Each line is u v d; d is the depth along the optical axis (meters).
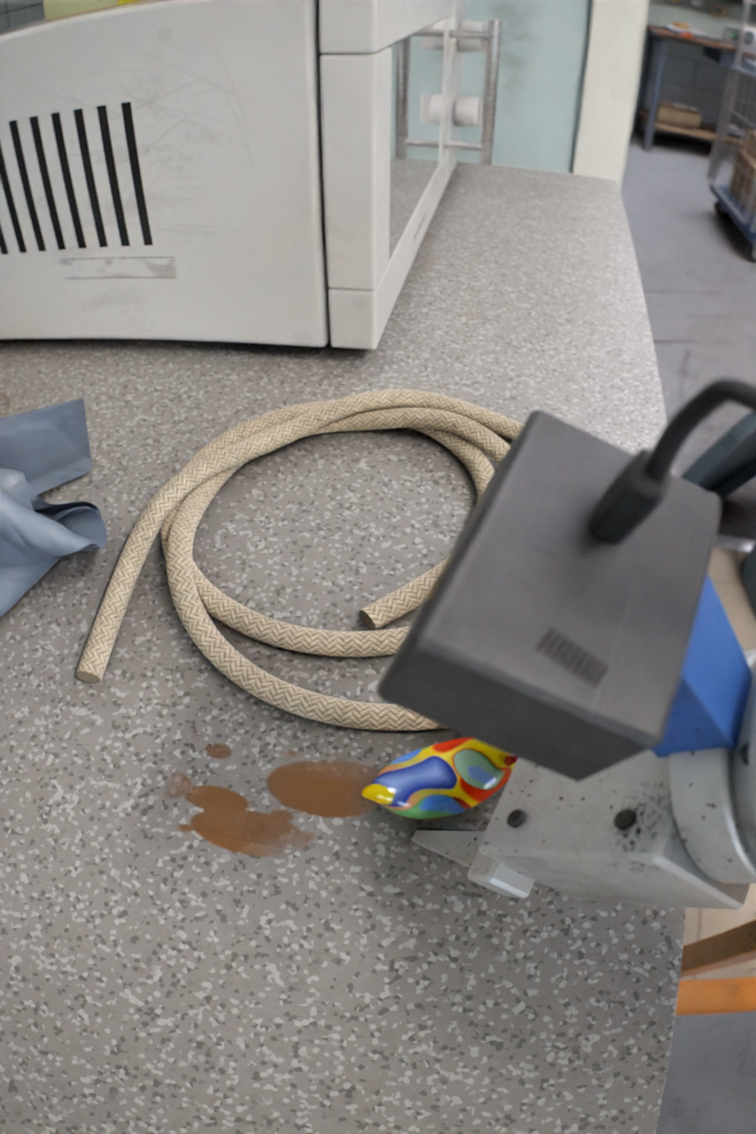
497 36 0.494
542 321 0.514
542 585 0.129
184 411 0.438
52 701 0.305
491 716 0.132
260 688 0.302
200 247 0.405
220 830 0.270
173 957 0.234
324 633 0.319
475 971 0.235
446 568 0.137
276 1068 0.206
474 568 0.128
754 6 2.999
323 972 0.234
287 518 0.379
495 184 0.719
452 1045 0.215
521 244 0.606
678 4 3.145
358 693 0.313
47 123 0.331
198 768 0.288
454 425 0.398
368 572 0.357
